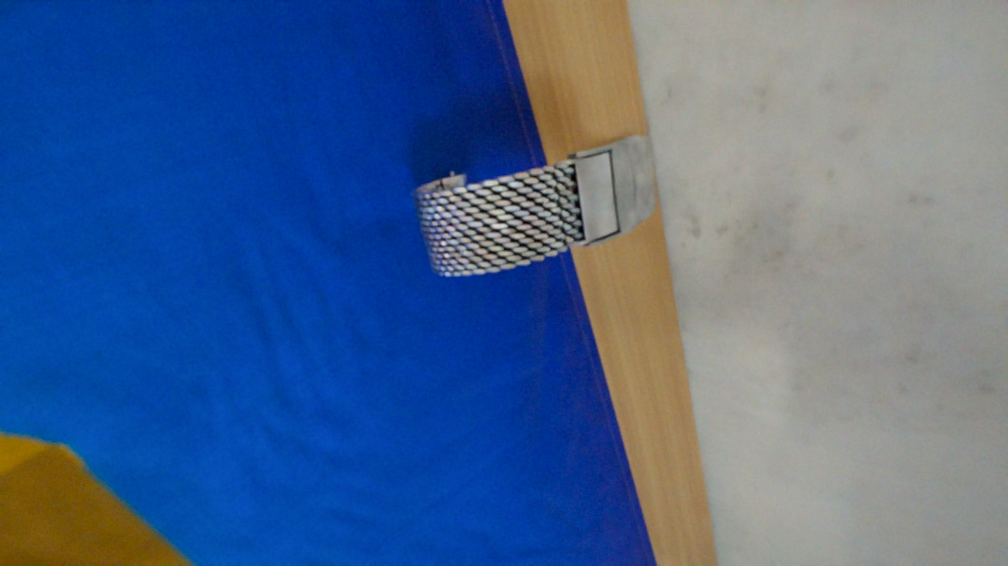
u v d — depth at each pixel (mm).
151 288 88
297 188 107
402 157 127
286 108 103
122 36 82
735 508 391
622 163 106
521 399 177
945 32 155
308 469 116
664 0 215
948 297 195
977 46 152
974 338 197
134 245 86
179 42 88
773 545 379
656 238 252
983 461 221
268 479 109
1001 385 198
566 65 178
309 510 117
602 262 213
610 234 110
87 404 83
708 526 382
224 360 99
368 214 121
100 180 81
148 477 91
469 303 151
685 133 243
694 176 253
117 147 83
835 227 214
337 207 114
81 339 82
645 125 229
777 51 193
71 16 77
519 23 156
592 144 196
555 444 198
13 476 77
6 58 72
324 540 121
